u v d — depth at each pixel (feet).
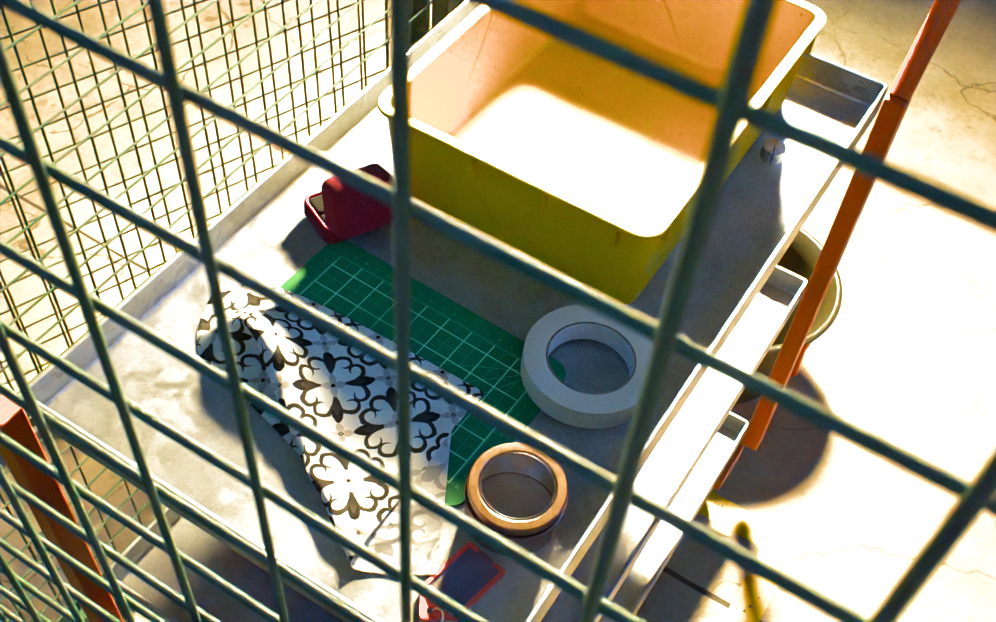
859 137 4.182
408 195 0.637
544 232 3.581
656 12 4.373
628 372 3.490
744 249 3.835
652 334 0.617
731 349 4.977
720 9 4.217
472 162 3.497
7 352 1.192
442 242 3.767
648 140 4.115
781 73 3.802
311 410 3.280
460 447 3.276
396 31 0.549
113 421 3.266
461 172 3.599
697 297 3.692
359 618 1.188
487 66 4.092
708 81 4.339
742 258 3.809
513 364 3.469
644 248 3.397
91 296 1.016
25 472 3.376
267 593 4.150
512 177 3.432
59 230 0.918
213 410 3.310
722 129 0.480
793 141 0.479
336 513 3.086
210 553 4.231
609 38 4.460
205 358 3.413
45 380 3.233
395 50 0.558
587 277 3.622
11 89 0.805
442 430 3.281
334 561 3.044
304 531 3.093
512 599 3.010
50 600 2.028
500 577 3.034
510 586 3.033
